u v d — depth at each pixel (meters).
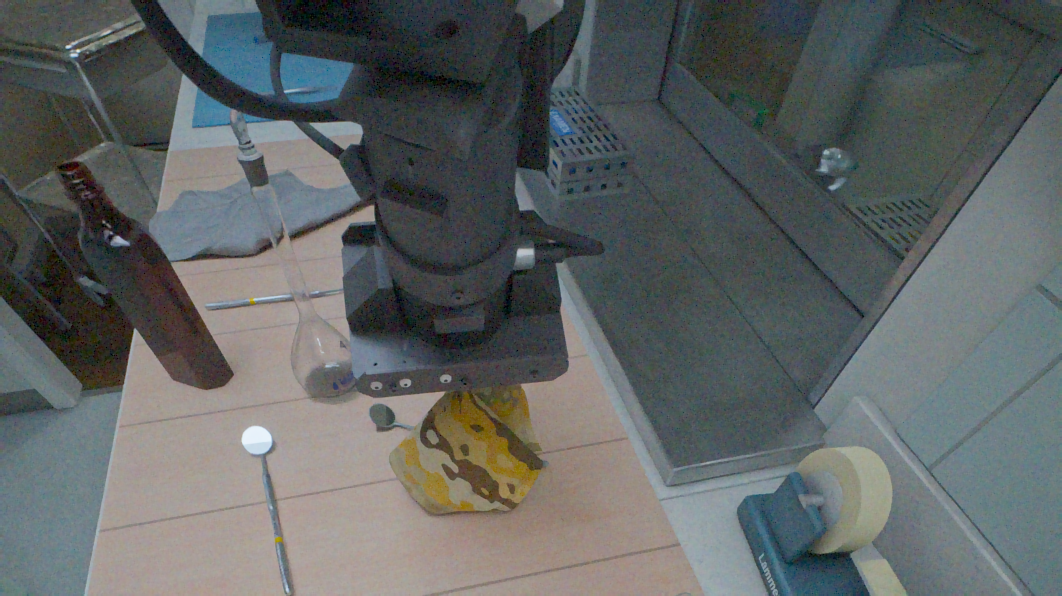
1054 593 0.266
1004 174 0.256
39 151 1.946
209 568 0.348
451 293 0.206
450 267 0.197
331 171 0.630
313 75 0.777
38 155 1.955
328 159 0.645
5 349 1.479
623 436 0.412
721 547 0.362
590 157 0.536
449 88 0.141
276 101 0.162
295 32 0.137
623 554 0.356
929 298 0.304
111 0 1.362
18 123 1.869
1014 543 0.280
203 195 0.595
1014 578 0.282
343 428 0.414
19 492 1.509
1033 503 0.267
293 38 0.138
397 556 0.354
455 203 0.170
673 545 0.361
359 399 0.431
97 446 1.602
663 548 0.359
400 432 0.412
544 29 0.163
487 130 0.153
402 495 0.381
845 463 0.286
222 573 0.346
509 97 0.156
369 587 0.342
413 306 0.226
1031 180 0.246
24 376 1.560
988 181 0.263
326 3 0.137
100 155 1.761
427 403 0.429
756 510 0.351
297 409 0.424
